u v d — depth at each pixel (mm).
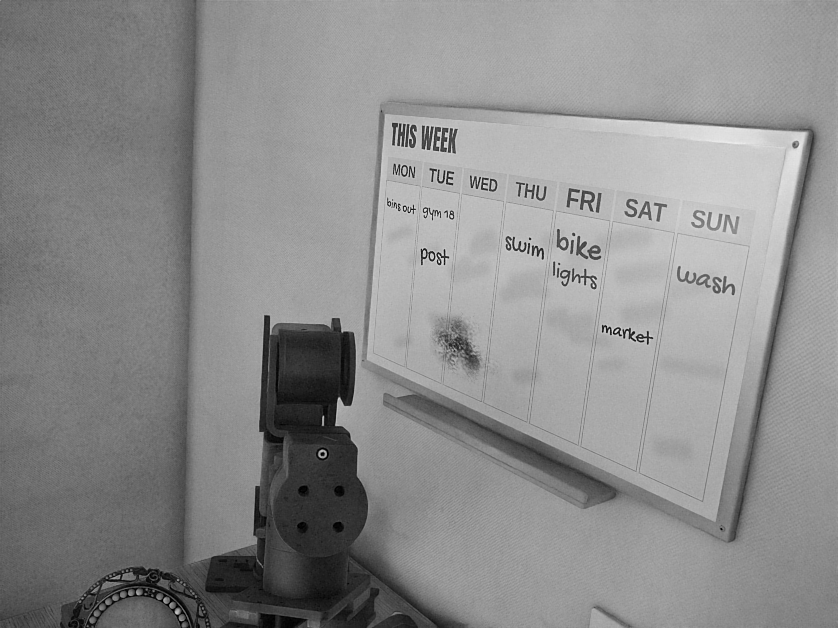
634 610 813
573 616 876
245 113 1338
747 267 679
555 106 837
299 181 1228
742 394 692
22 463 1434
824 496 658
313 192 1201
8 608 1478
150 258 1497
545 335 857
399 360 1054
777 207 656
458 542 1013
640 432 775
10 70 1278
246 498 1450
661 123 731
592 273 803
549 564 897
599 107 795
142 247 1482
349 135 1119
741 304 686
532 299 867
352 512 512
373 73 1067
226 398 1479
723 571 733
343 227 1148
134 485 1583
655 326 753
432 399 1010
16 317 1370
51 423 1450
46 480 1468
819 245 644
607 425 804
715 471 717
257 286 1355
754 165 667
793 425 672
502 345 908
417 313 1018
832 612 660
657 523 783
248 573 1083
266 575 586
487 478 962
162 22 1412
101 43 1356
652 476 769
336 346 592
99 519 1552
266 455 886
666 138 728
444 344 983
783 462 682
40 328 1400
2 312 1354
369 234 1103
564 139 816
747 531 712
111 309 1472
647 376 764
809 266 652
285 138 1248
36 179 1340
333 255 1174
